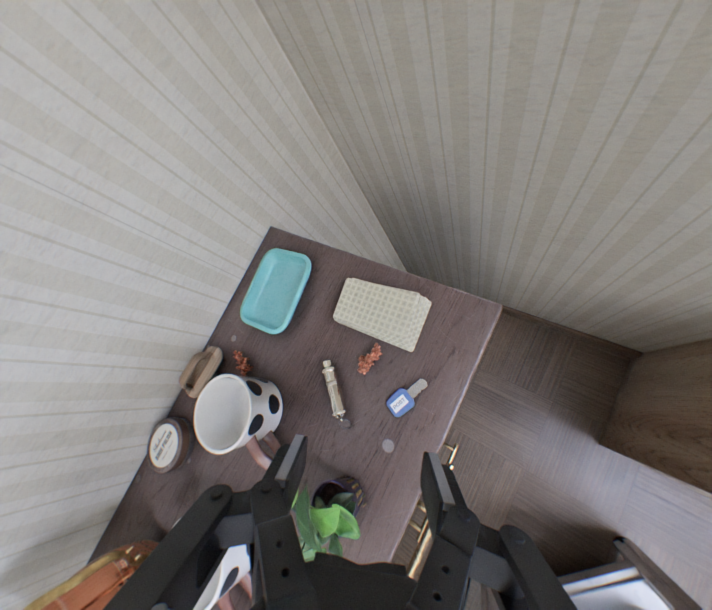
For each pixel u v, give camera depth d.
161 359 0.423
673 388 0.626
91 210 0.298
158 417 0.455
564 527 0.816
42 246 0.278
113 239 0.323
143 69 0.292
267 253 0.449
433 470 0.139
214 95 0.354
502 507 0.883
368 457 0.323
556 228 0.489
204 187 0.385
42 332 0.301
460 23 0.275
